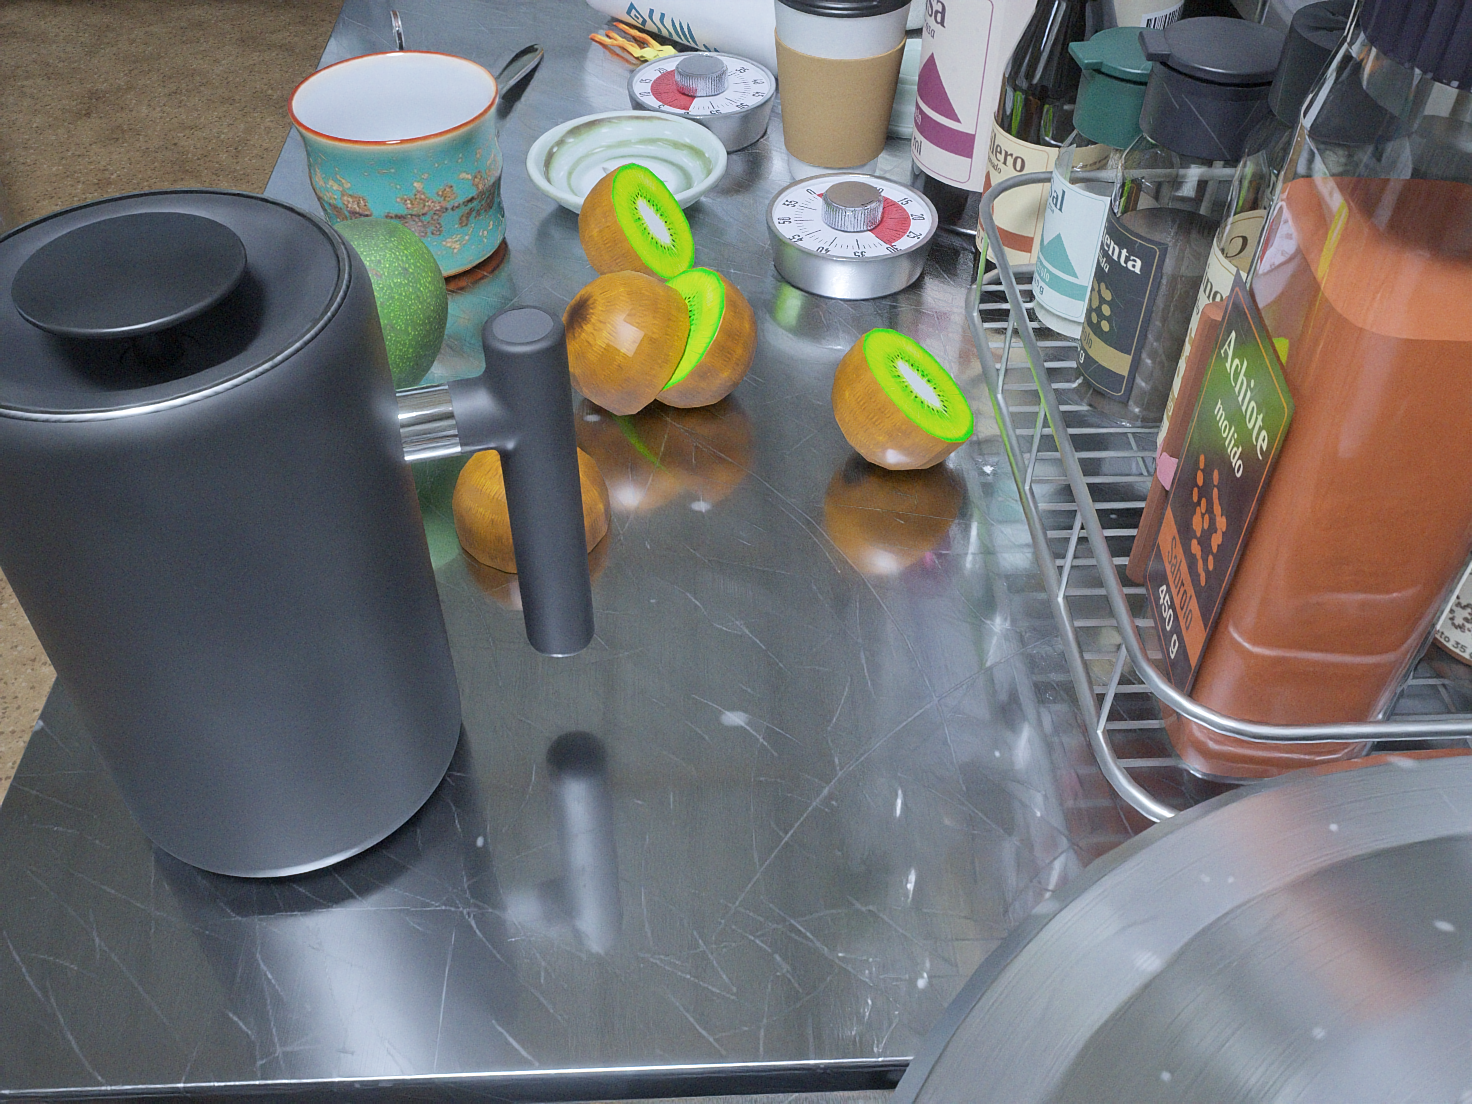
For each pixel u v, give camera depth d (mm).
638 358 503
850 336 577
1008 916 374
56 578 293
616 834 393
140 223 305
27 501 276
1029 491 459
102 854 387
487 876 383
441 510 495
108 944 367
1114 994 176
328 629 322
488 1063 343
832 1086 352
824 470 512
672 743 417
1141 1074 167
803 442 524
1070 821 397
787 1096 314
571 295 598
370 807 369
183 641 304
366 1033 349
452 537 484
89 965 362
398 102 619
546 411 339
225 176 2487
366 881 381
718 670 439
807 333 578
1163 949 181
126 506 276
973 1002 176
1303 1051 165
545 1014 353
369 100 613
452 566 474
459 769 410
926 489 505
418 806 387
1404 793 200
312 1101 345
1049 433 483
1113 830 395
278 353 280
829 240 594
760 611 459
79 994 356
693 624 454
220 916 373
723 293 511
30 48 2886
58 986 358
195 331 316
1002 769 411
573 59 776
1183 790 406
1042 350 570
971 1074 169
